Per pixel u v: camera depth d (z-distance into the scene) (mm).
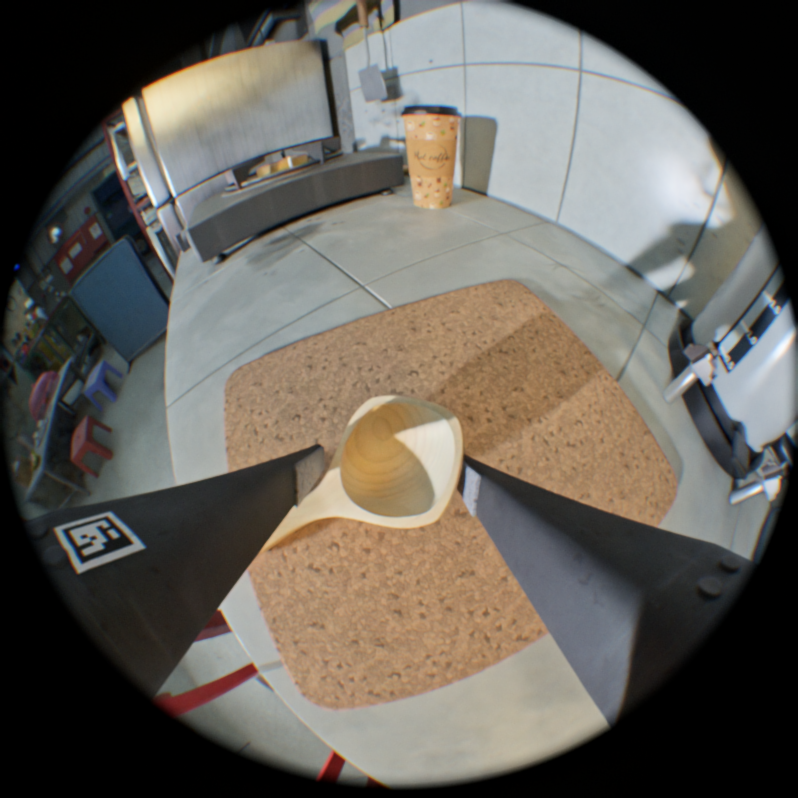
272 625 79
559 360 155
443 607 86
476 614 82
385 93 284
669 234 159
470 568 95
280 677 63
